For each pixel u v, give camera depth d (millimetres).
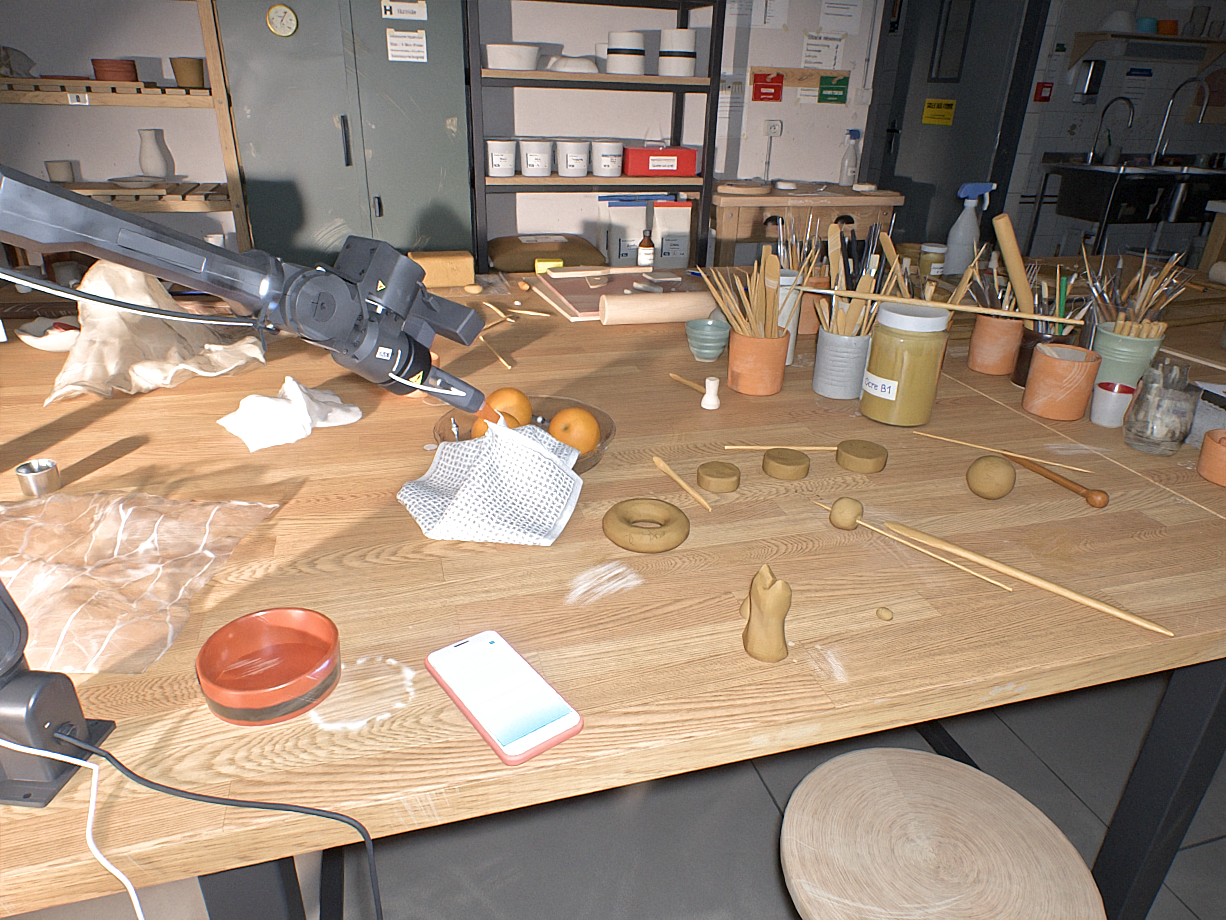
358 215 2989
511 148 3138
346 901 1355
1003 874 820
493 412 937
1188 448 1205
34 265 2963
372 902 1355
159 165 3053
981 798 907
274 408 1121
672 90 3176
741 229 3478
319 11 2690
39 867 518
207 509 884
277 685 615
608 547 894
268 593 794
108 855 528
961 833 864
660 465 1073
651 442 1160
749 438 1185
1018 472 1109
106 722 624
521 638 743
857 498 1022
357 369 753
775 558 885
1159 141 5170
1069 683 754
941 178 4626
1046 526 971
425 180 3004
